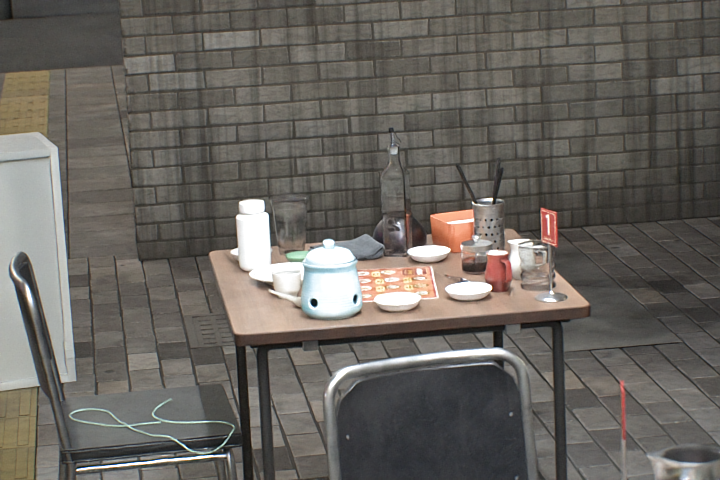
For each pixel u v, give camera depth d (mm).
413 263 4782
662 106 8479
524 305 4360
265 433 4357
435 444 3709
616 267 7832
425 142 8372
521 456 3732
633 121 8475
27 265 4683
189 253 8334
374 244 4872
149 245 8301
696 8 8412
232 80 8209
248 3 8153
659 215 8576
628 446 5770
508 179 8456
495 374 3716
